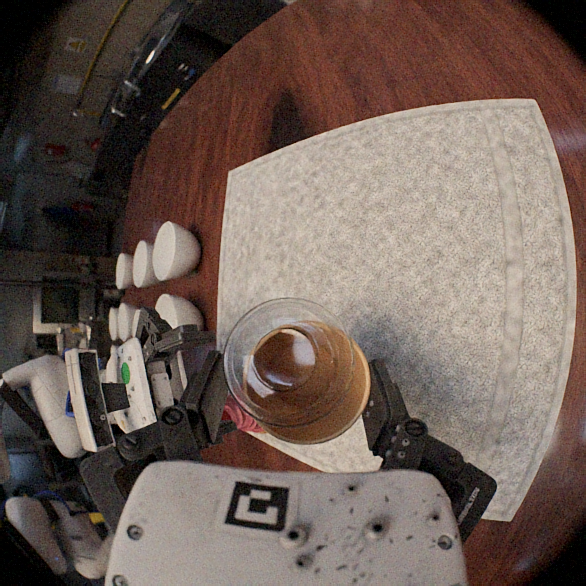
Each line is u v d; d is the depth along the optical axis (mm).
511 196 149
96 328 1112
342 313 250
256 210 334
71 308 2622
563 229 120
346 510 54
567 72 74
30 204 2783
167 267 435
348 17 240
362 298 237
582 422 97
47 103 1198
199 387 104
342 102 255
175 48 696
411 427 92
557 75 86
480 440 157
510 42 109
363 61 233
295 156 294
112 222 4500
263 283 321
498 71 133
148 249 459
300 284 284
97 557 187
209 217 417
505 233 155
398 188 215
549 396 123
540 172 128
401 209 213
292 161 297
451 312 185
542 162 125
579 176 104
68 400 189
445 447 85
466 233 177
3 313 1971
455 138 176
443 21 154
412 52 191
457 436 171
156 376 205
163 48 675
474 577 110
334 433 118
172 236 431
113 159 1409
